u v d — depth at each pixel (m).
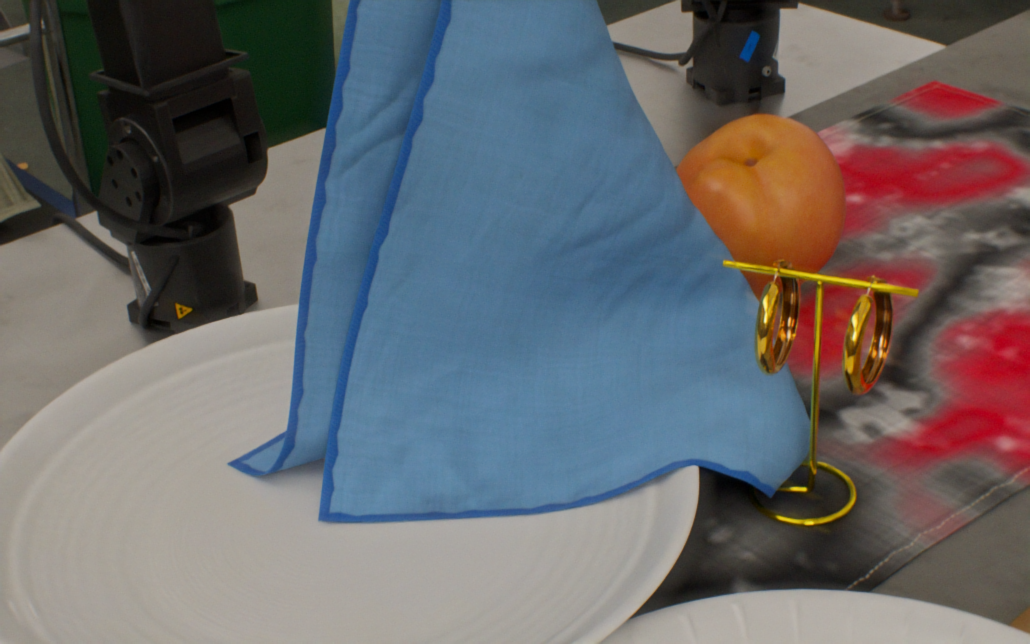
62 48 1.880
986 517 0.596
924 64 0.967
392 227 0.597
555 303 0.636
